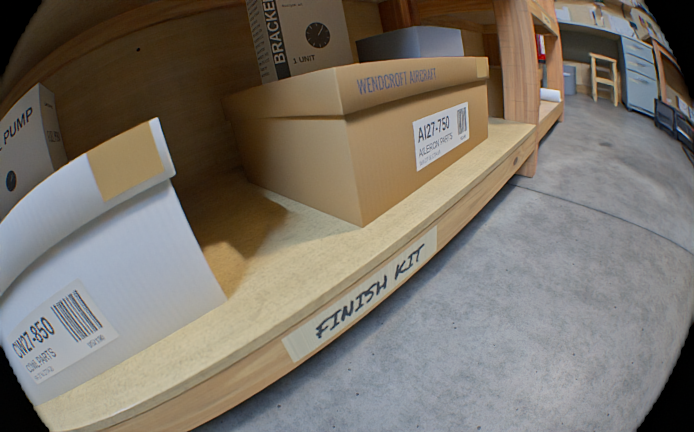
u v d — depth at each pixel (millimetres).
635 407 78
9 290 67
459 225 338
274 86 270
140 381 139
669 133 741
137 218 152
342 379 272
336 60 368
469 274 375
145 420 126
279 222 321
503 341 265
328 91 216
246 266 255
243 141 411
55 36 170
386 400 240
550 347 232
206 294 200
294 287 219
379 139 263
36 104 121
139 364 154
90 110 341
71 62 264
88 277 130
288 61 329
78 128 332
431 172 346
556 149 730
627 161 566
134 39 352
